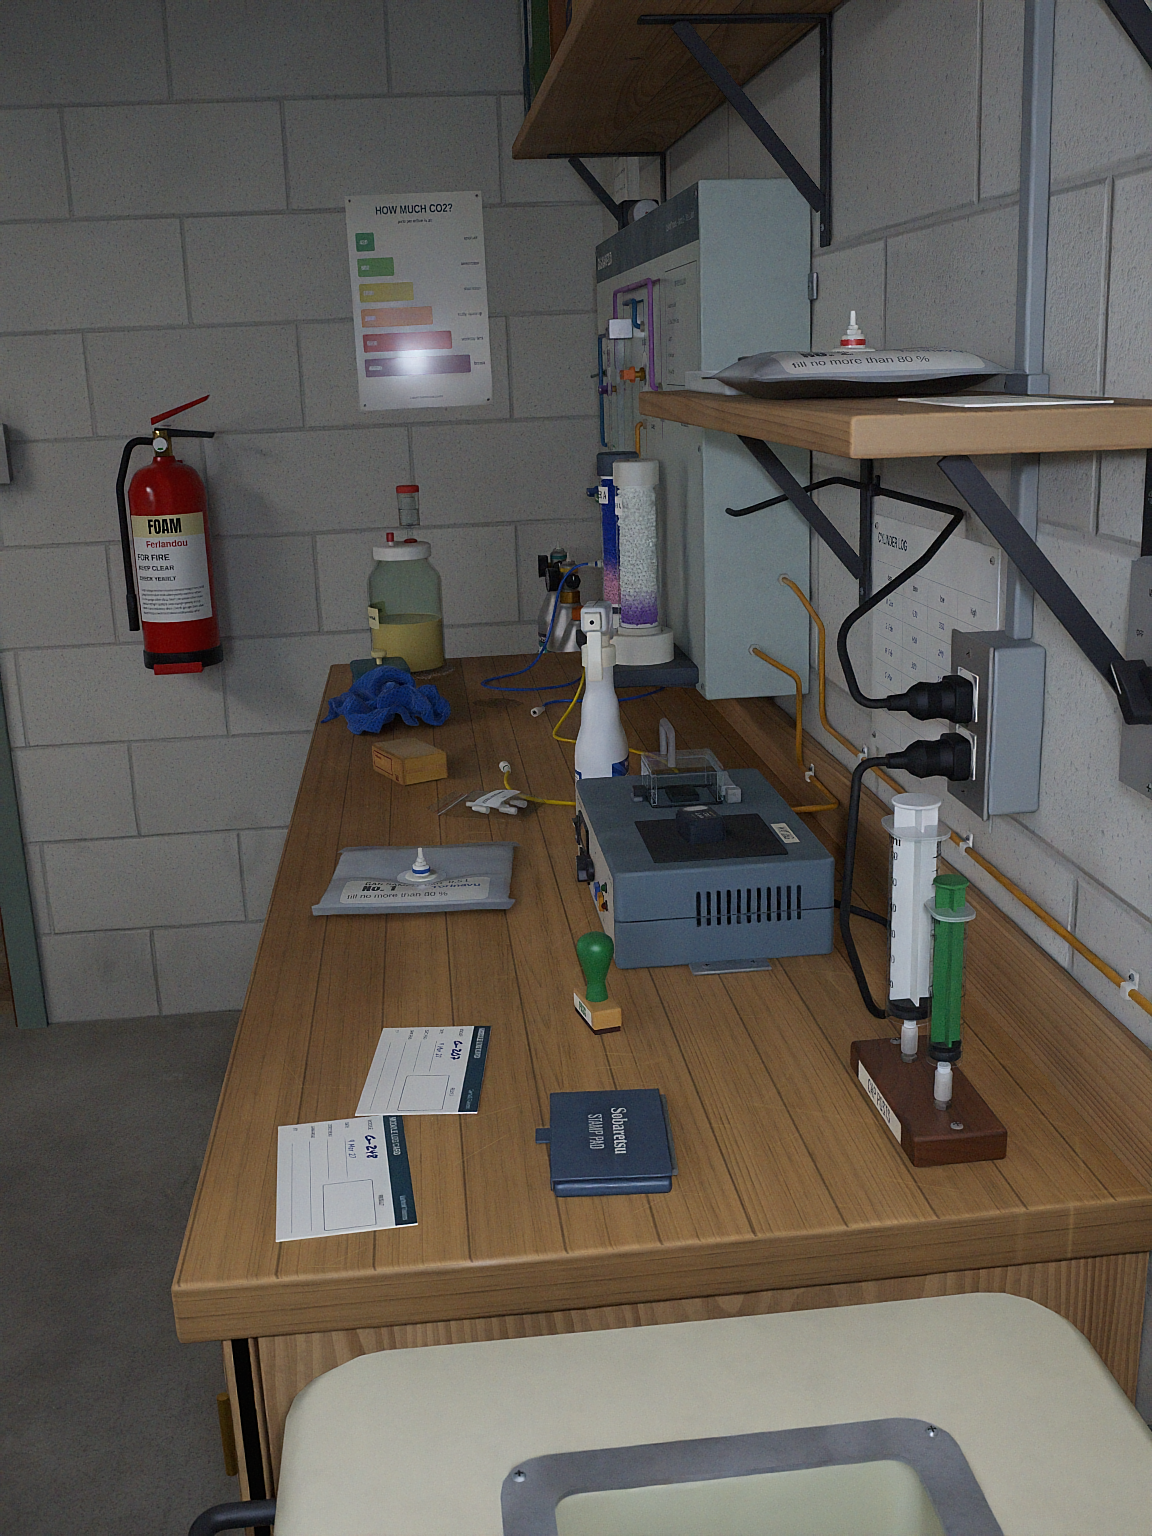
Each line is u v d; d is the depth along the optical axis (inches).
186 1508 70.80
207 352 112.89
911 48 43.72
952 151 41.07
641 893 44.11
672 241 60.69
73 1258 91.63
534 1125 35.81
